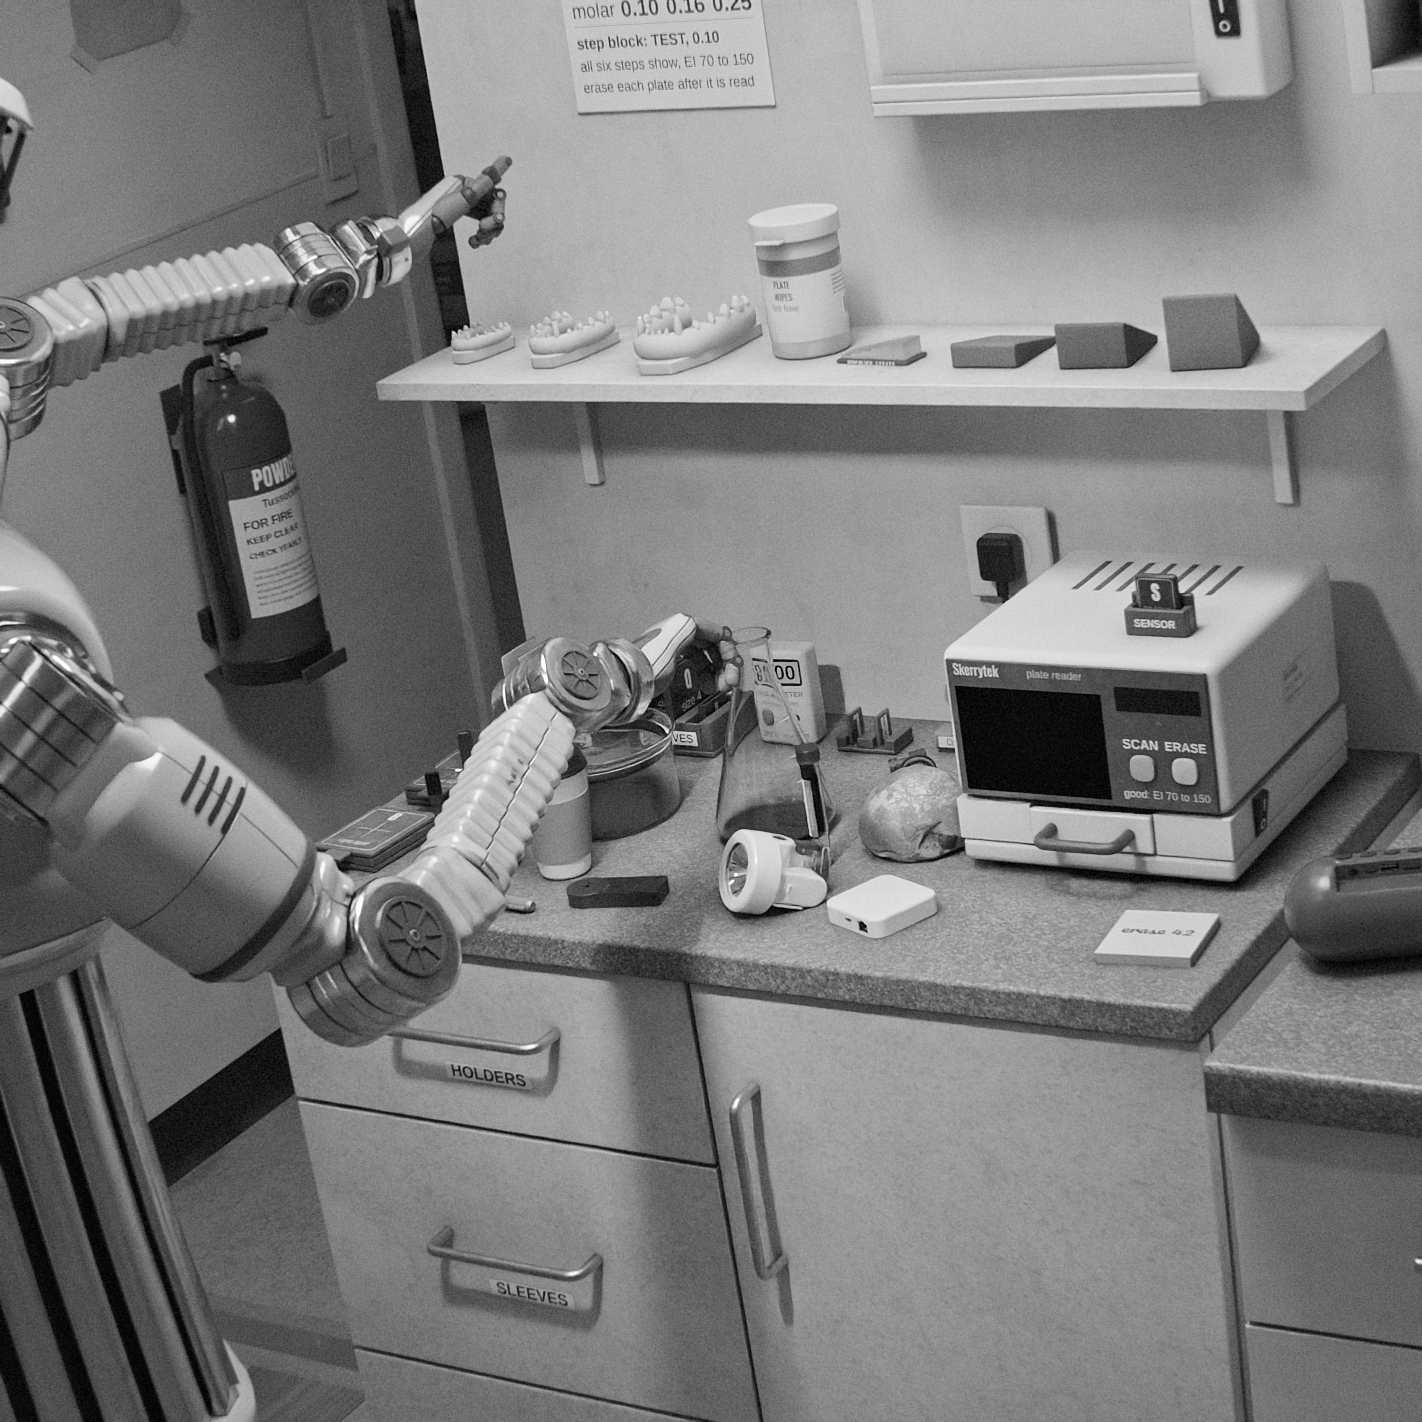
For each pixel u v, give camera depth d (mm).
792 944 2535
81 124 4051
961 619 2900
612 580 3094
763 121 2819
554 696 2359
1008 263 2742
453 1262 2846
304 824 4512
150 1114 4266
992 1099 2460
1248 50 2484
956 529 2868
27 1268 2225
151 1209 2285
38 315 2613
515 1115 2737
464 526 4766
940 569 2893
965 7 2600
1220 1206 2394
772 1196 2616
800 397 2684
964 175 2734
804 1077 2551
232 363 4137
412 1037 2712
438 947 2139
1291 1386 2307
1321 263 2589
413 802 2948
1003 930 2498
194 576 4288
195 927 2035
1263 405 2462
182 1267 2314
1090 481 2778
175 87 4196
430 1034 2701
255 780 4417
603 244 2957
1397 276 2558
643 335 2785
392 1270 2893
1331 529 2672
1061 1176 2452
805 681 2913
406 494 4668
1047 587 2657
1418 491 2617
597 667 2396
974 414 2815
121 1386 2281
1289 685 2559
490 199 2877
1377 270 2565
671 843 2769
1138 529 2770
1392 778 2657
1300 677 2578
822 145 2796
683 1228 2682
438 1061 2762
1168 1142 2387
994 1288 2528
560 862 2717
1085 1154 2432
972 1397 2582
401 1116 2817
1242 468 2696
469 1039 2680
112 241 4114
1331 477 2655
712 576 3029
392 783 4677
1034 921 2505
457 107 2987
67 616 2110
